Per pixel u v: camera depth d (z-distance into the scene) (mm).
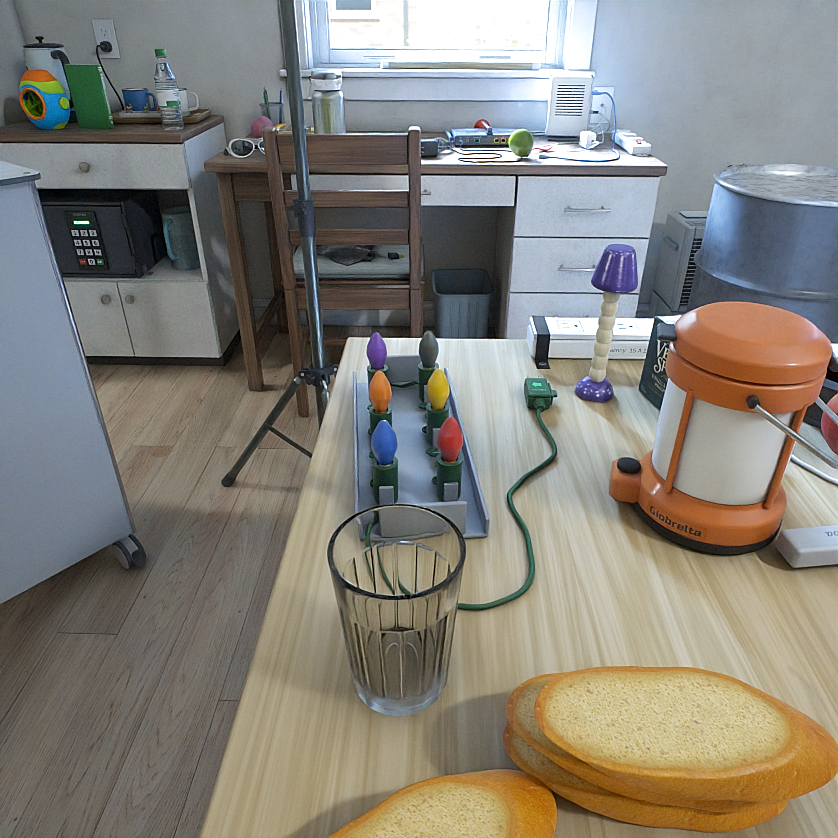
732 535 509
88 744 1174
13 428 1236
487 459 634
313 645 447
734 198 1677
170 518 1701
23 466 1275
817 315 1670
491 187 1871
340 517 561
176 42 2241
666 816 340
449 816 314
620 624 463
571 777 350
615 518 560
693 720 334
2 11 2137
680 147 2367
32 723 1209
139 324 2292
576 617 468
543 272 1995
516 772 348
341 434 672
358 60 2328
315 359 1554
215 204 2278
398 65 2258
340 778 369
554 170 1837
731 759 317
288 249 1824
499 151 2004
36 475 1300
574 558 519
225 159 1888
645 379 732
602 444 657
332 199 1744
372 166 1845
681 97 2284
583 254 1963
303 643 449
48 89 1966
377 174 1869
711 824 342
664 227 2516
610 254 651
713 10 2150
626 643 449
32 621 1412
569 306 2049
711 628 460
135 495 1782
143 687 1274
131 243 2173
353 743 387
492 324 2727
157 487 1812
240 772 372
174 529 1664
